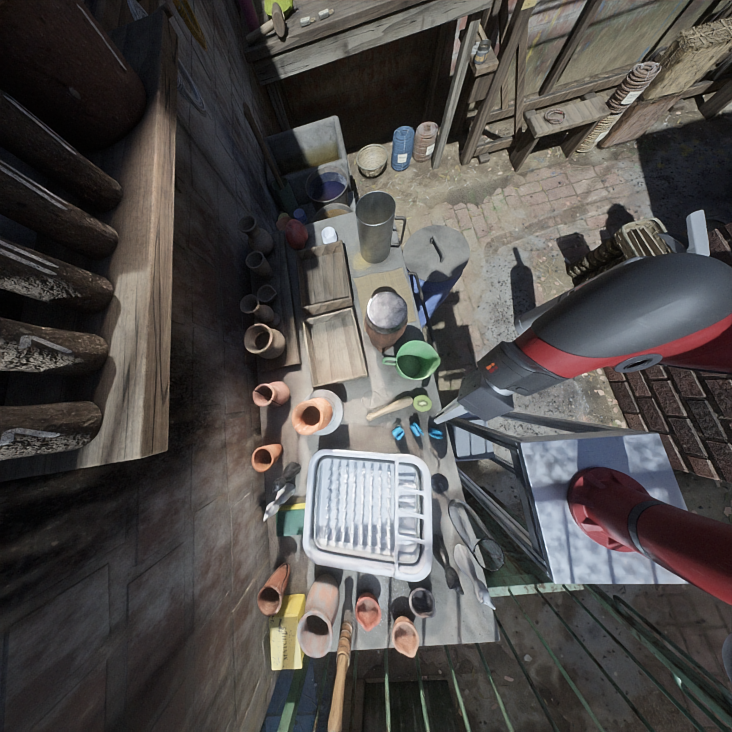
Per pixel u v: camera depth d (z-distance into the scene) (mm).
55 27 182
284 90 1358
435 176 1644
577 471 445
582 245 1392
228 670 363
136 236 212
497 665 1039
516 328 1328
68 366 167
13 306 208
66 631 204
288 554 497
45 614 195
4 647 173
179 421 357
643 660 975
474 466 1220
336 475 480
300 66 1022
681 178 1380
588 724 959
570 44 1392
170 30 299
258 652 438
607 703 964
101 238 201
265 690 433
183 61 559
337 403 493
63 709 195
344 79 1421
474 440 1022
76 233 187
